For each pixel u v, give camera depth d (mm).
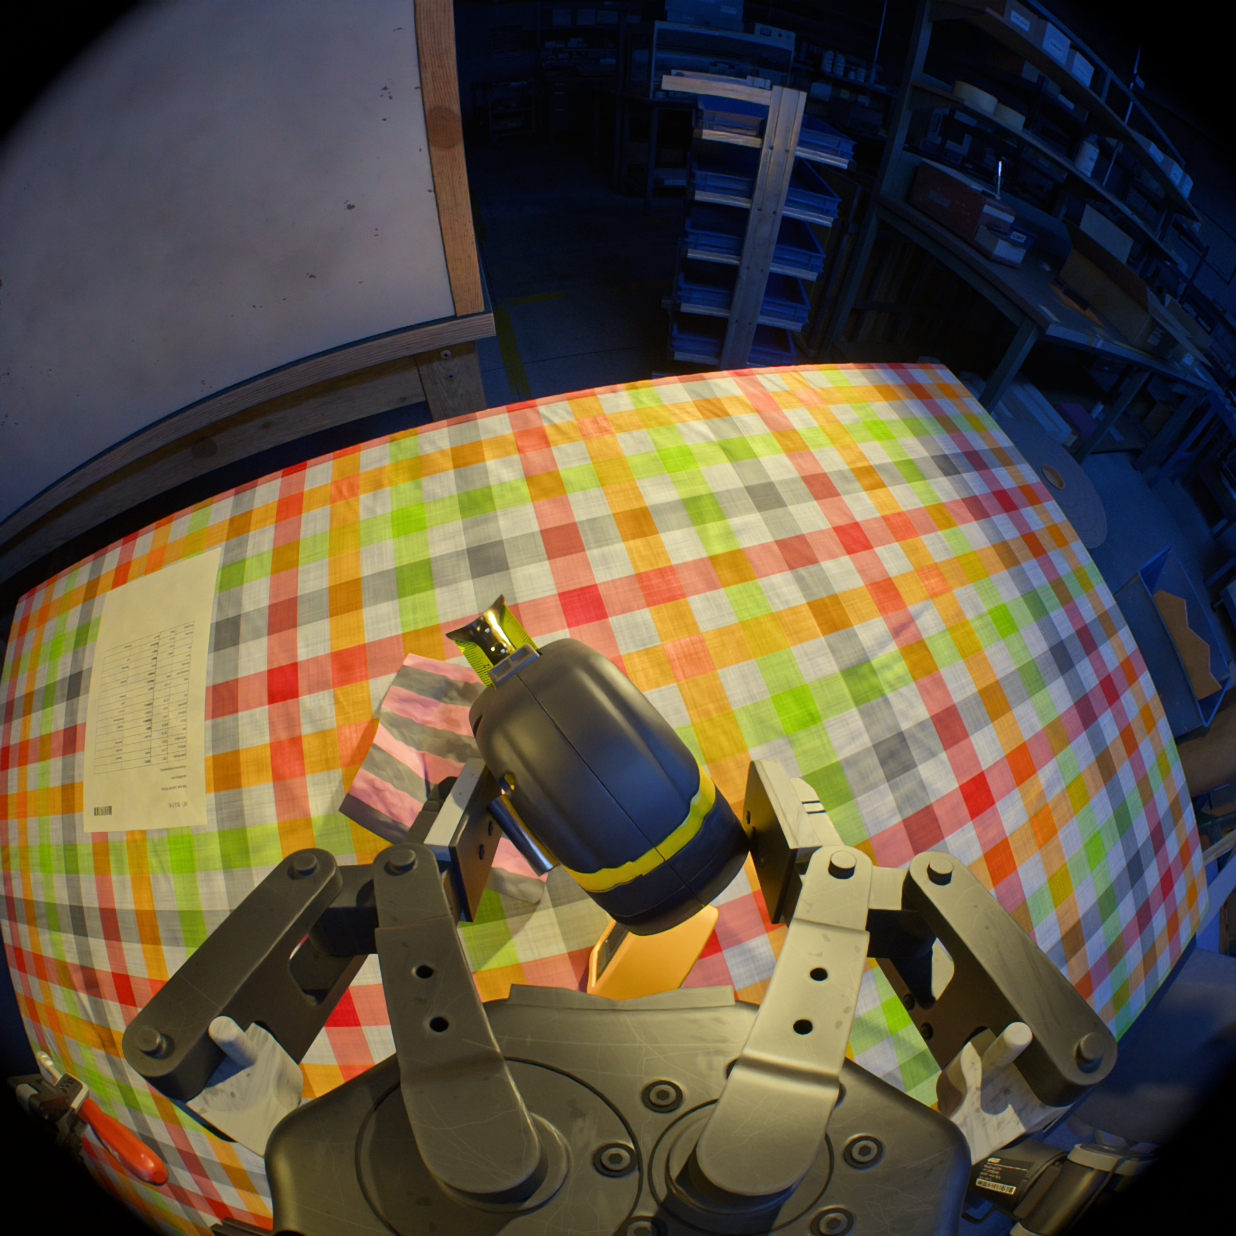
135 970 236
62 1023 161
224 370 503
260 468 1650
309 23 176
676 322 1497
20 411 333
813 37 4420
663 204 3006
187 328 424
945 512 503
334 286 479
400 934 58
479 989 287
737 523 479
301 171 334
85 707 352
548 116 4097
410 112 323
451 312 573
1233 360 1962
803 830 91
